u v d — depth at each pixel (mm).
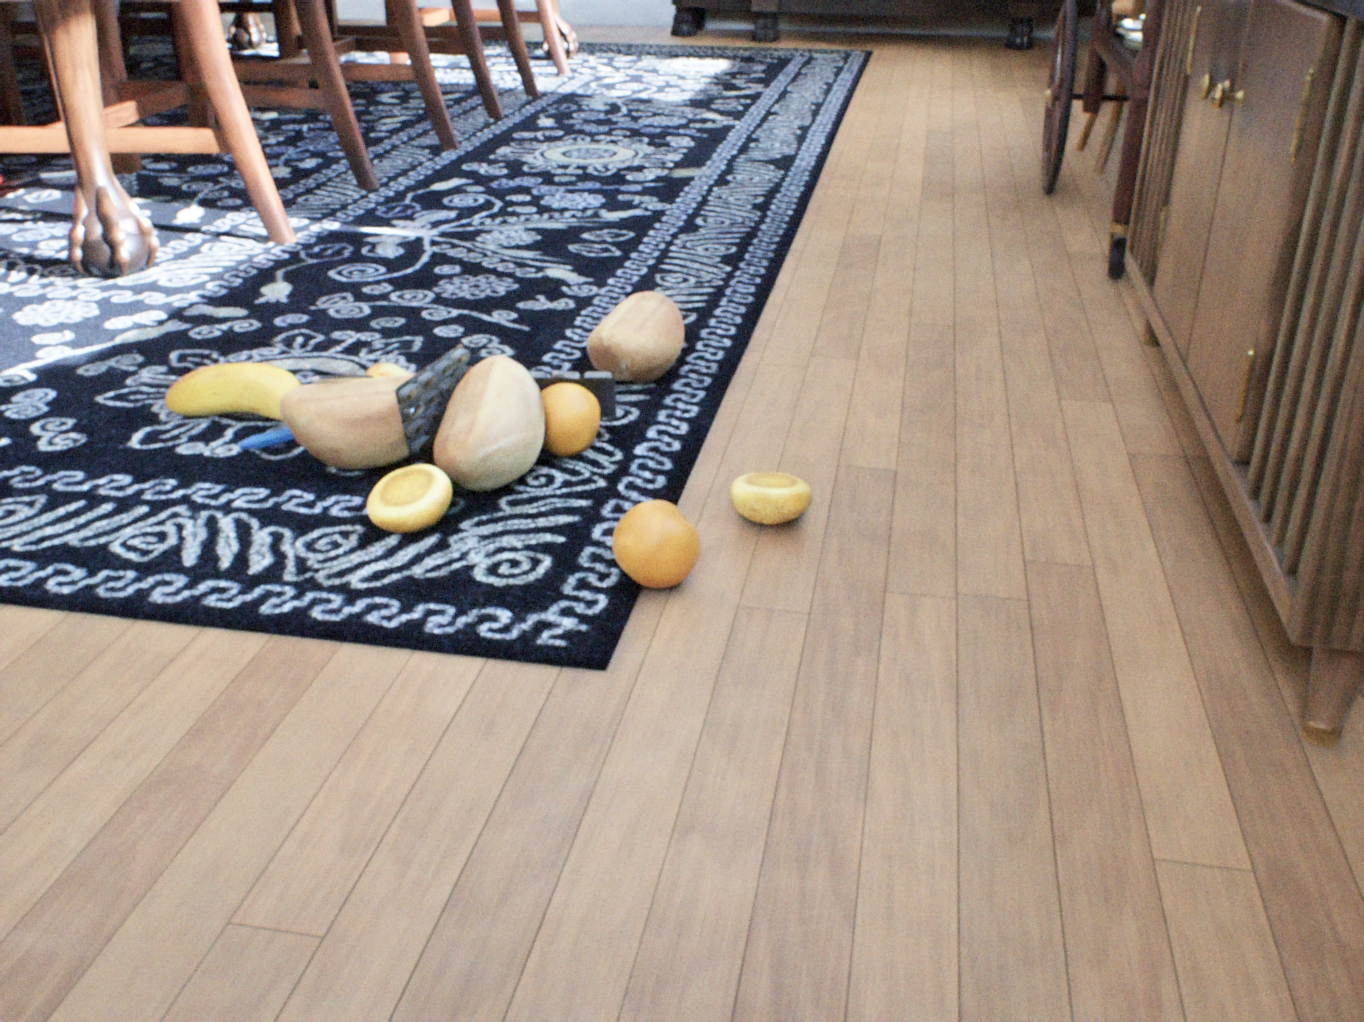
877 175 2484
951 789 824
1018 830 789
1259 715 898
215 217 2141
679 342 1454
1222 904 733
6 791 817
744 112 3093
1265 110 987
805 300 1759
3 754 851
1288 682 935
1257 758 854
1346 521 771
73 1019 656
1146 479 1247
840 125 2949
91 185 1782
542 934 710
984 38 4541
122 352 1543
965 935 711
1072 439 1334
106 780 828
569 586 1045
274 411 1323
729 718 892
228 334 1604
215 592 1034
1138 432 1351
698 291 1777
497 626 990
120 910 725
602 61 3902
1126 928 716
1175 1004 668
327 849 771
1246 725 888
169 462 1259
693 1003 667
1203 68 1228
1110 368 1525
